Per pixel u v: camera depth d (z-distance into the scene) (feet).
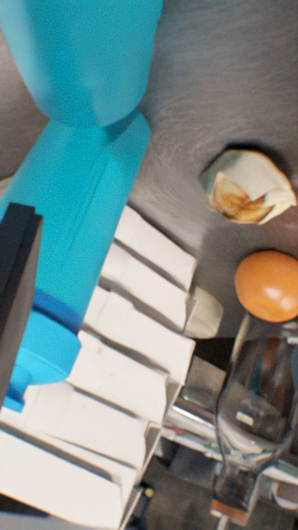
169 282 1.665
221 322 2.299
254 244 1.546
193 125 1.155
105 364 1.406
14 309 0.313
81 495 1.312
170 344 1.572
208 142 1.190
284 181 1.165
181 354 1.597
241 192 1.212
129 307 1.485
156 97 1.116
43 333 0.945
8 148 1.565
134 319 1.499
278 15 0.833
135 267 1.565
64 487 1.292
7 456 1.239
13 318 0.318
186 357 1.608
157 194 1.488
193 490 8.042
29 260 0.339
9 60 1.184
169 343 1.570
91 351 1.384
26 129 1.428
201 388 5.545
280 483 7.239
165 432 5.847
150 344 1.530
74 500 1.304
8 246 0.328
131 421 1.435
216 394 5.639
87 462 1.349
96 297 1.430
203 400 5.541
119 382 1.428
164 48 0.983
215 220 1.501
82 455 1.345
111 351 1.419
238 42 0.908
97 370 1.392
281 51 0.893
